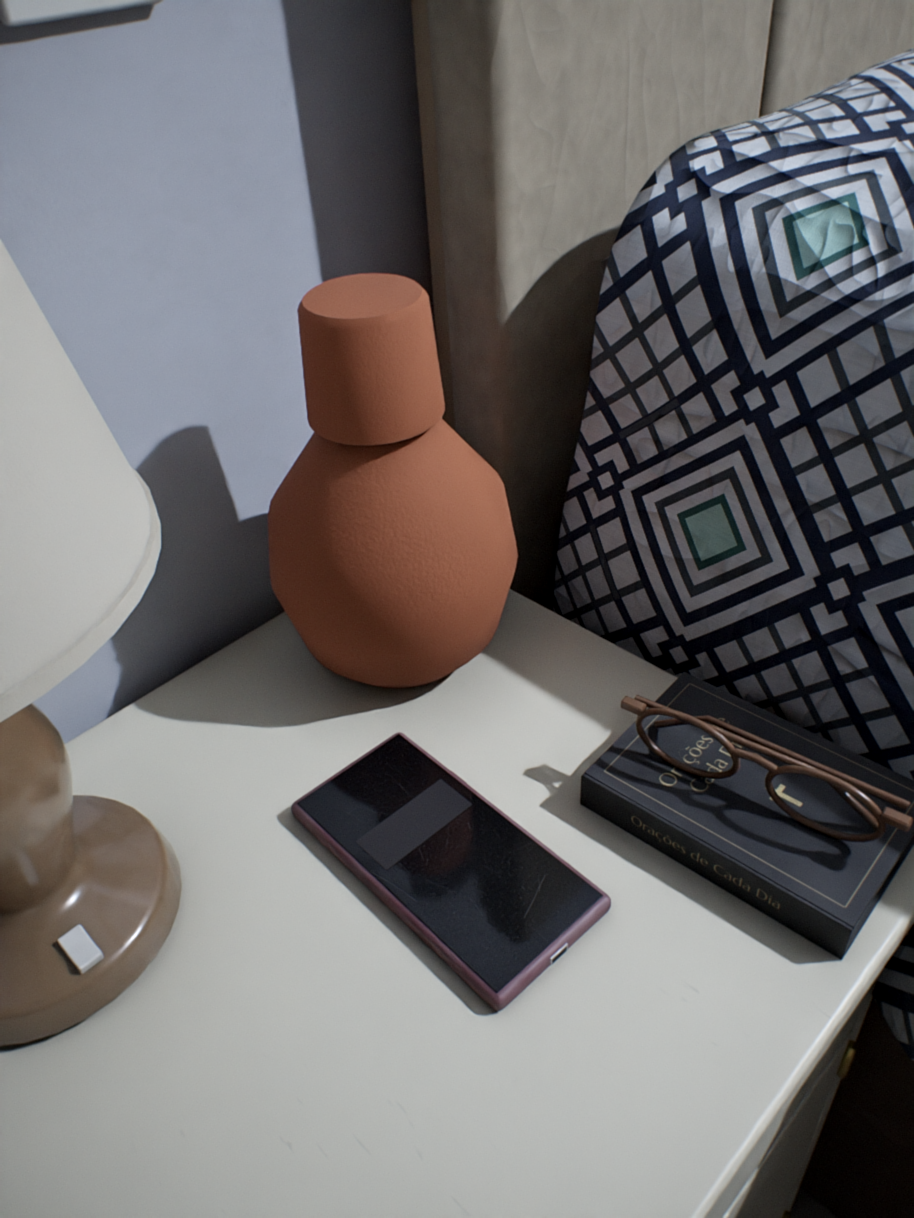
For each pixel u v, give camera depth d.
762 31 0.644
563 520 0.637
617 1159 0.368
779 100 0.692
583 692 0.566
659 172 0.534
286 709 0.568
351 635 0.515
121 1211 0.363
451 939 0.432
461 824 0.481
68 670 0.297
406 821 0.484
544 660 0.589
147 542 0.340
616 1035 0.405
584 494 0.614
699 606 0.573
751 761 0.489
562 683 0.572
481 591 0.523
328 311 0.458
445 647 0.533
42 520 0.287
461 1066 0.398
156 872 0.454
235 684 0.587
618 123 0.578
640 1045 0.401
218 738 0.552
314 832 0.487
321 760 0.535
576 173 0.569
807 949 0.431
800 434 0.501
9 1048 0.415
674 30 0.580
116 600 0.315
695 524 0.561
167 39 0.455
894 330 0.457
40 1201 0.367
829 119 0.524
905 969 0.528
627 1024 0.409
